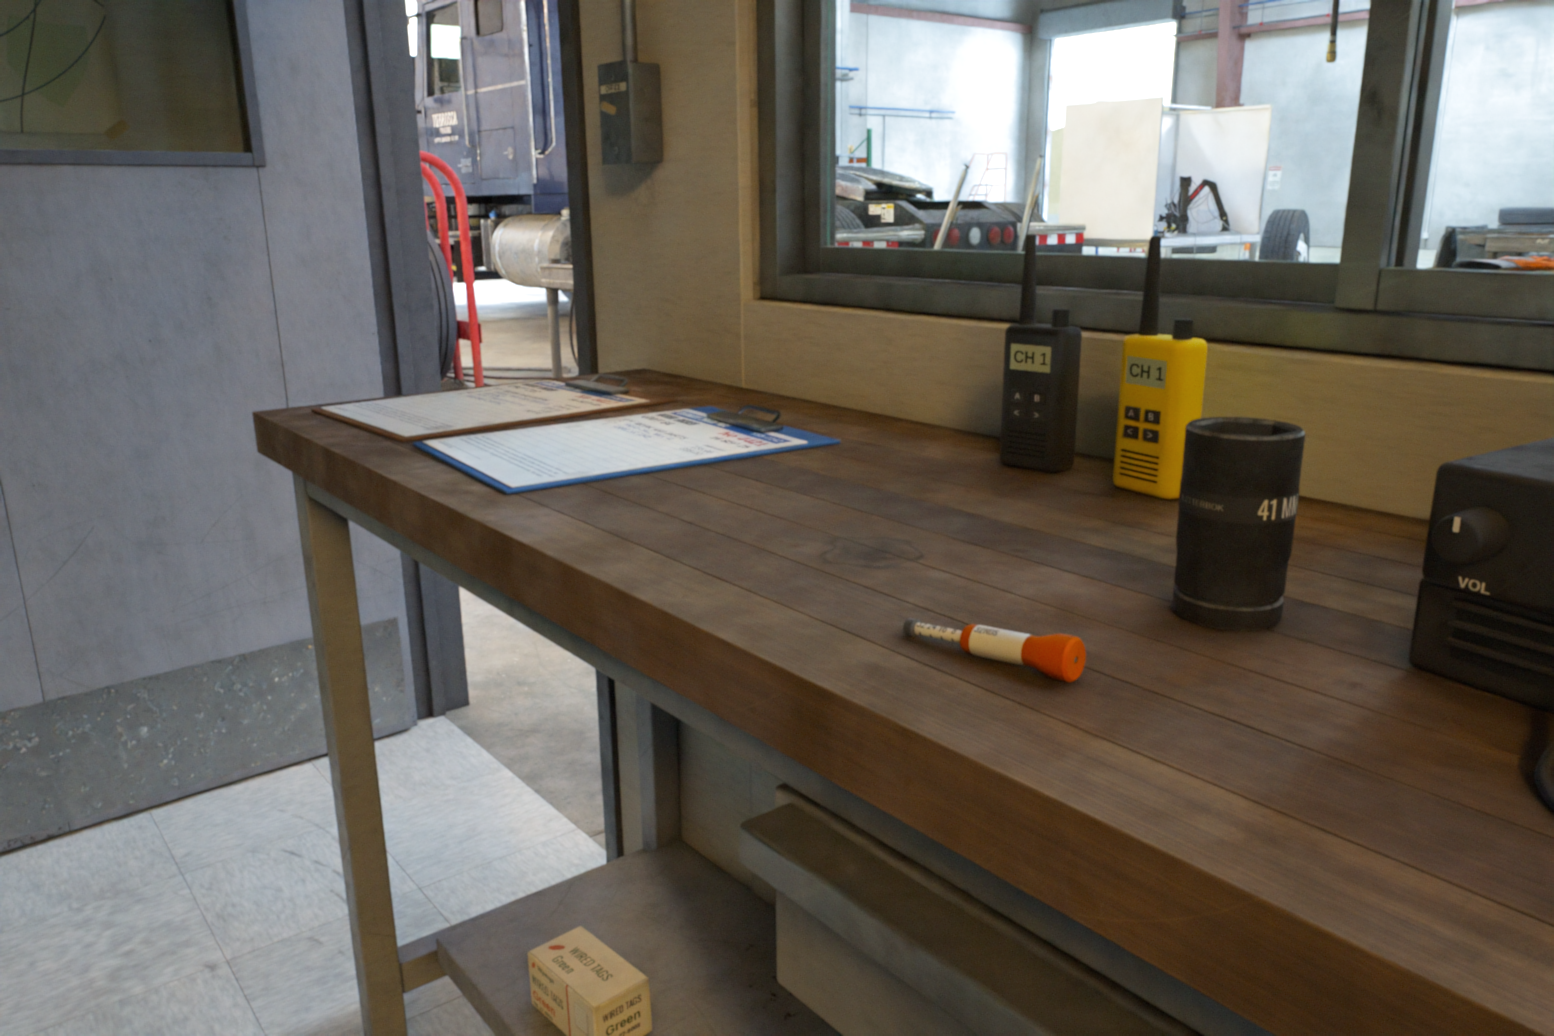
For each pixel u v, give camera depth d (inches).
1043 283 42.56
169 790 87.02
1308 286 34.82
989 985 18.54
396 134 89.99
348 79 85.16
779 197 51.46
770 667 21.59
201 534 84.89
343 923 72.78
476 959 55.48
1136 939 15.78
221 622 87.08
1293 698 19.76
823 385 49.60
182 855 80.63
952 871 20.44
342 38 84.32
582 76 60.72
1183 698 19.80
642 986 49.64
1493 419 29.17
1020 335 35.75
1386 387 31.10
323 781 90.80
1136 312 37.92
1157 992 17.26
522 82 368.45
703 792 63.82
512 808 86.43
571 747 96.03
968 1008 18.82
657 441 40.77
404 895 75.67
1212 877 14.63
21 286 74.70
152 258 79.23
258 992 66.47
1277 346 34.85
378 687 96.32
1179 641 22.35
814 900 21.80
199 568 85.28
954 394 43.64
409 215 91.91
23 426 76.32
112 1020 64.31
